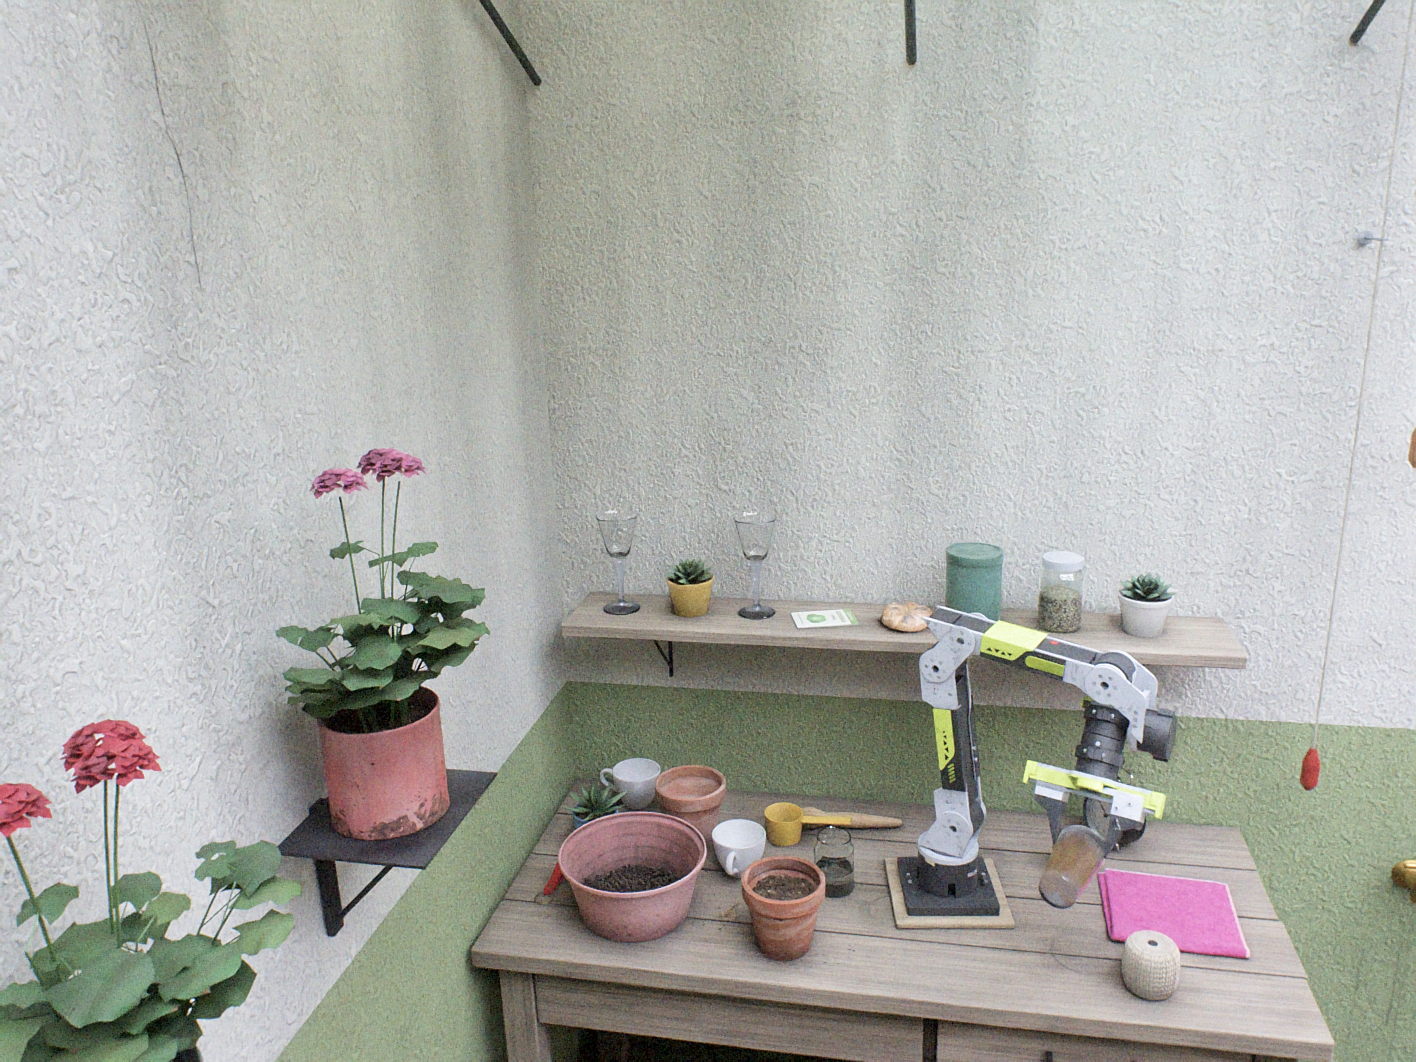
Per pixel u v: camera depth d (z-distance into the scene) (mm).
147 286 990
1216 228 1715
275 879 853
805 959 1663
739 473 1981
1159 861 1874
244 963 823
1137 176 1717
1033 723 2002
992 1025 1590
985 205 1773
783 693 2085
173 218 1021
